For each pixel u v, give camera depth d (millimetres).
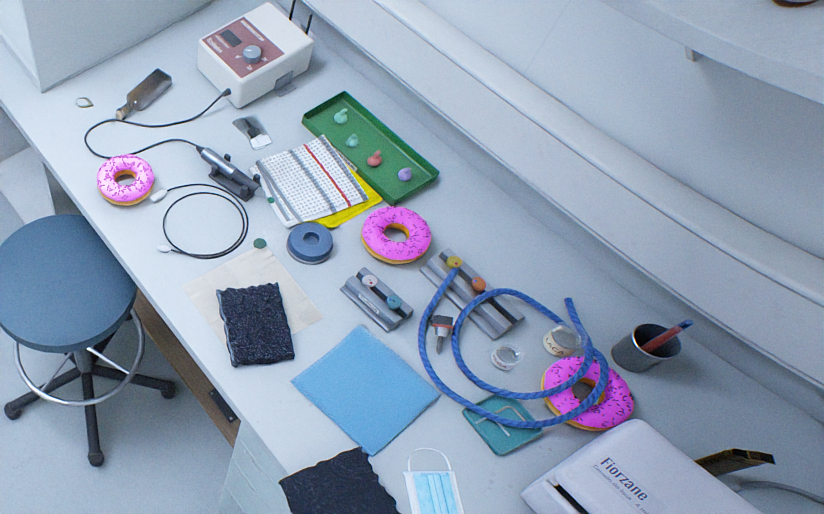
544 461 999
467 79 1113
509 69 1091
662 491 879
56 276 1518
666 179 976
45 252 1552
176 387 2037
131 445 1965
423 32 1143
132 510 1881
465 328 1102
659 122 960
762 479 978
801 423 1009
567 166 1042
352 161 1245
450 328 1085
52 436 1995
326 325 1121
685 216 947
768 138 883
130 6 1373
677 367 1052
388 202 1217
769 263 909
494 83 1080
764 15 721
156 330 2028
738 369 1043
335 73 1376
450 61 1124
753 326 954
